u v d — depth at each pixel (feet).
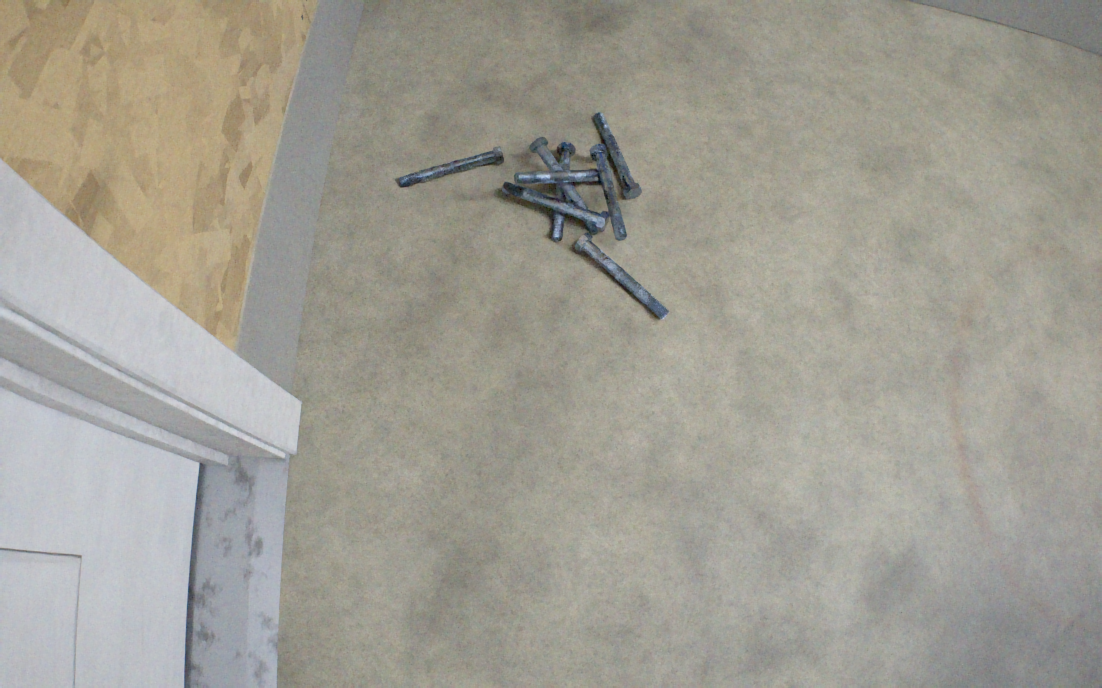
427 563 2.048
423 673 1.930
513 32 2.810
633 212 2.493
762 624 1.999
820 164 2.608
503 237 2.443
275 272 2.045
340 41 2.565
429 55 2.754
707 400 2.251
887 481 2.163
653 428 2.214
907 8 3.023
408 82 2.697
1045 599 2.007
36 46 0.827
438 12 2.853
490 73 2.719
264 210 1.927
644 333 2.328
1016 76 2.910
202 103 1.462
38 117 0.868
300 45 2.107
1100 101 2.921
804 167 2.599
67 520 1.345
